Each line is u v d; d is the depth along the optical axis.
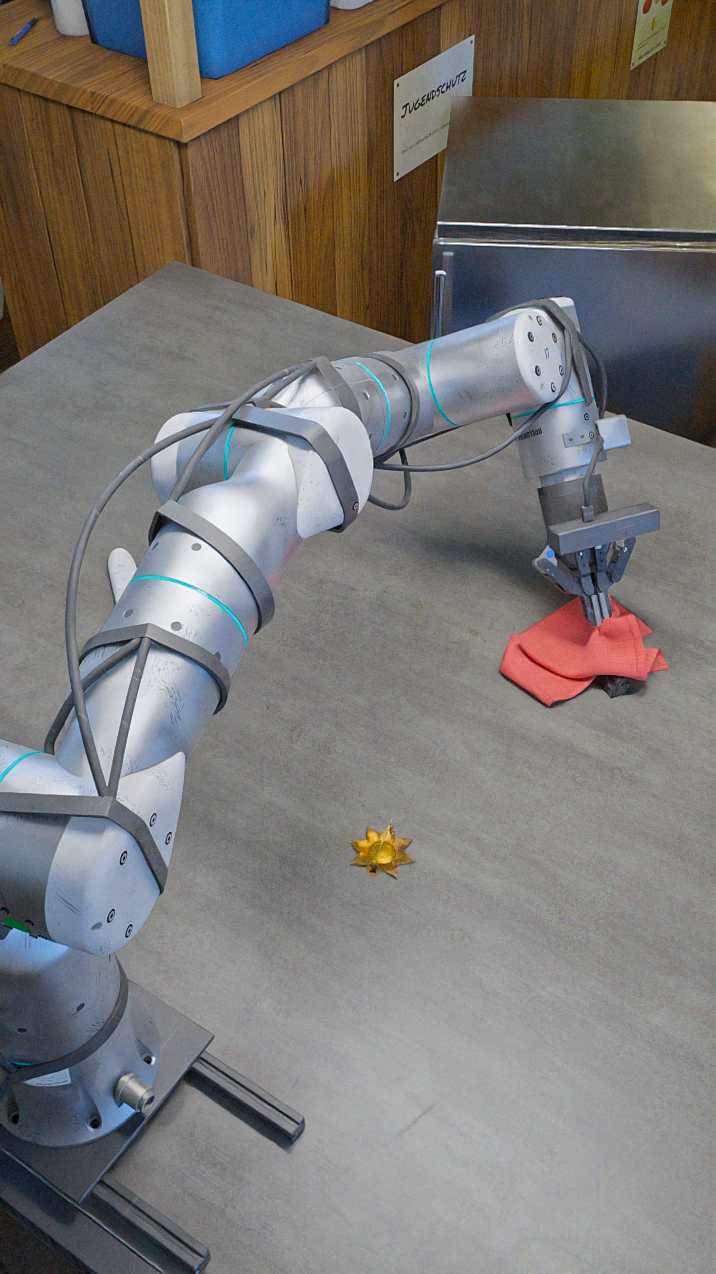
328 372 1.185
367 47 2.424
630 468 1.795
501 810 1.379
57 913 0.818
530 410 1.424
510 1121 1.136
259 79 2.190
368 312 2.819
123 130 2.190
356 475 1.075
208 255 2.297
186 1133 1.134
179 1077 1.143
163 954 1.261
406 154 2.677
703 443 2.458
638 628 1.470
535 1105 1.146
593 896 1.300
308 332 2.059
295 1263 1.055
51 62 2.255
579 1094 1.153
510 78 2.900
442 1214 1.081
